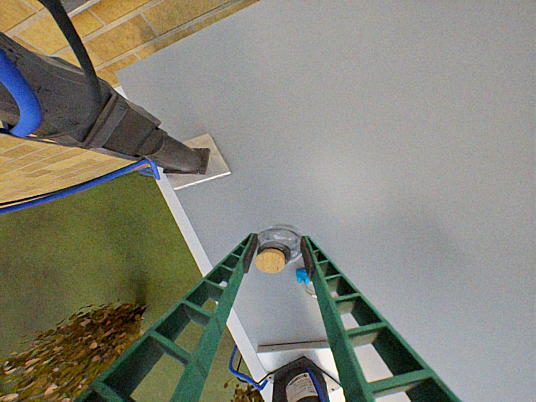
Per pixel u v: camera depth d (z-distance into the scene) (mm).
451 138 212
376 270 225
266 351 241
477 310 202
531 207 194
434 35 219
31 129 88
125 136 144
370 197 229
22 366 831
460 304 206
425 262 214
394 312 220
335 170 239
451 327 207
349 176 235
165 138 182
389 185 225
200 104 286
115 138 139
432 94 217
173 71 298
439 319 210
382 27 231
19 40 405
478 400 200
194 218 283
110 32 428
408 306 217
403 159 222
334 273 61
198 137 270
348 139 237
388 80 228
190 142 273
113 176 156
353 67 238
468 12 212
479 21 209
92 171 1204
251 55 269
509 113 201
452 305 207
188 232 287
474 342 202
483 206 204
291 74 255
